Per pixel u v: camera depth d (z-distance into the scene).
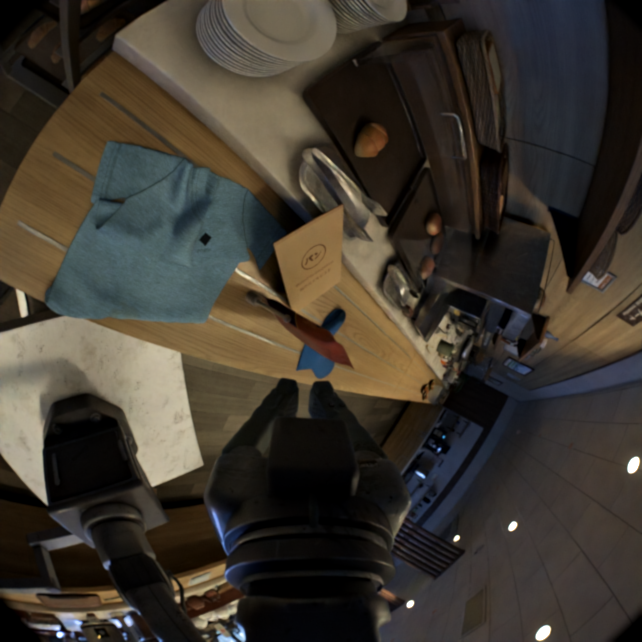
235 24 0.109
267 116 0.268
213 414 1.512
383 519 0.075
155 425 0.475
